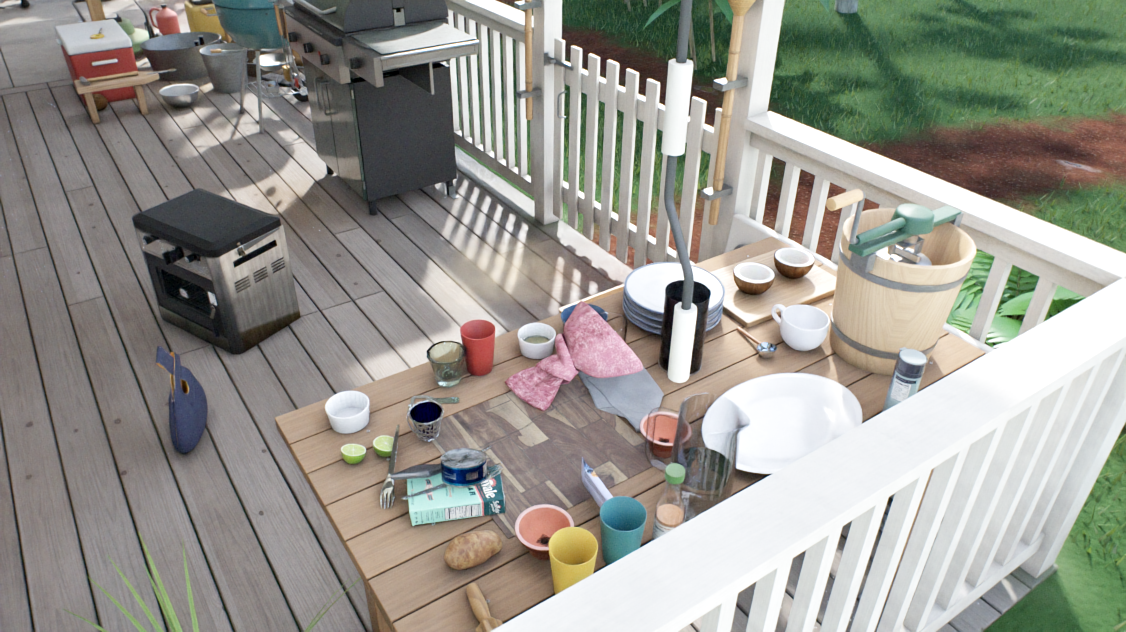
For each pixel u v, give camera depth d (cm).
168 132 509.0
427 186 447.5
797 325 202.4
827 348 198.2
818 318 199.4
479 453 154.7
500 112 425.8
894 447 140.3
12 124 517.7
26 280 361.9
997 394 152.6
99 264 374.3
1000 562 217.4
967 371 158.4
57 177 452.5
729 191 289.4
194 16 644.5
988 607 225.3
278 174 459.8
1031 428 184.6
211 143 495.2
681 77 85.6
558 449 167.5
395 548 146.1
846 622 166.3
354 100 383.0
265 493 257.7
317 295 354.4
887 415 147.2
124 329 331.6
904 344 183.8
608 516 143.2
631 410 177.0
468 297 354.3
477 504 150.2
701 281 209.9
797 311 200.9
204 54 555.9
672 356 97.1
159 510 251.4
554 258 383.2
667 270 213.8
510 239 398.2
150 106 547.3
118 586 227.9
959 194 225.0
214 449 274.2
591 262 380.6
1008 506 195.7
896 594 183.2
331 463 164.0
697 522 125.8
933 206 223.9
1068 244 201.7
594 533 149.4
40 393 297.3
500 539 144.3
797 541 122.9
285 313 331.0
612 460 165.0
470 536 141.0
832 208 160.0
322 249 387.9
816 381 183.5
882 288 177.4
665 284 209.3
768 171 280.3
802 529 124.9
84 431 280.6
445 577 140.9
